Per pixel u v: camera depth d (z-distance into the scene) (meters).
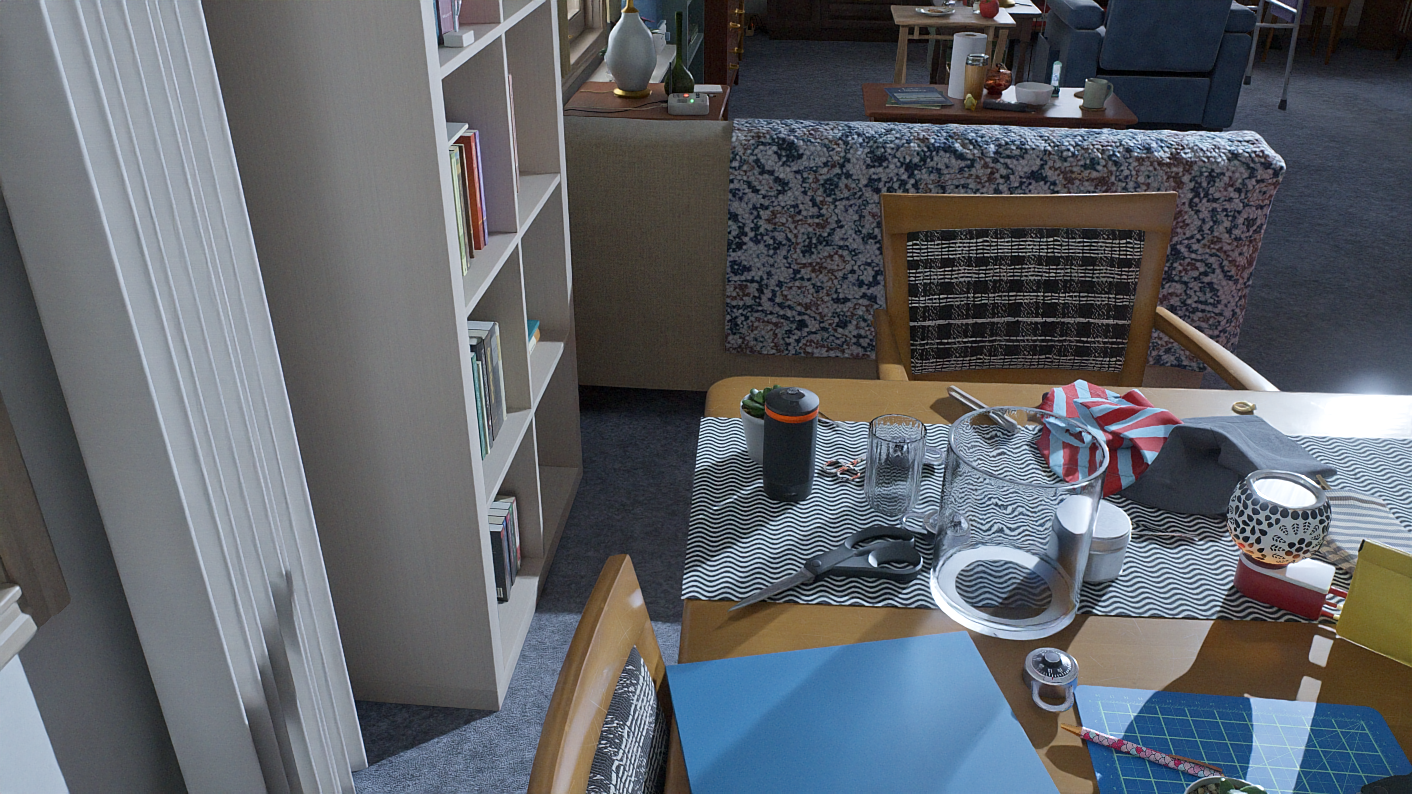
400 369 1.698
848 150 2.517
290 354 1.705
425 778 1.885
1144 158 2.460
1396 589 1.038
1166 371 2.697
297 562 1.578
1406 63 6.892
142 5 1.171
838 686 1.019
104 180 1.143
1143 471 1.327
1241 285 2.558
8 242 1.187
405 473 1.790
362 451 1.778
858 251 2.609
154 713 1.510
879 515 1.274
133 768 1.467
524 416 2.143
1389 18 7.129
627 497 2.636
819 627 1.105
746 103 5.955
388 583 1.904
